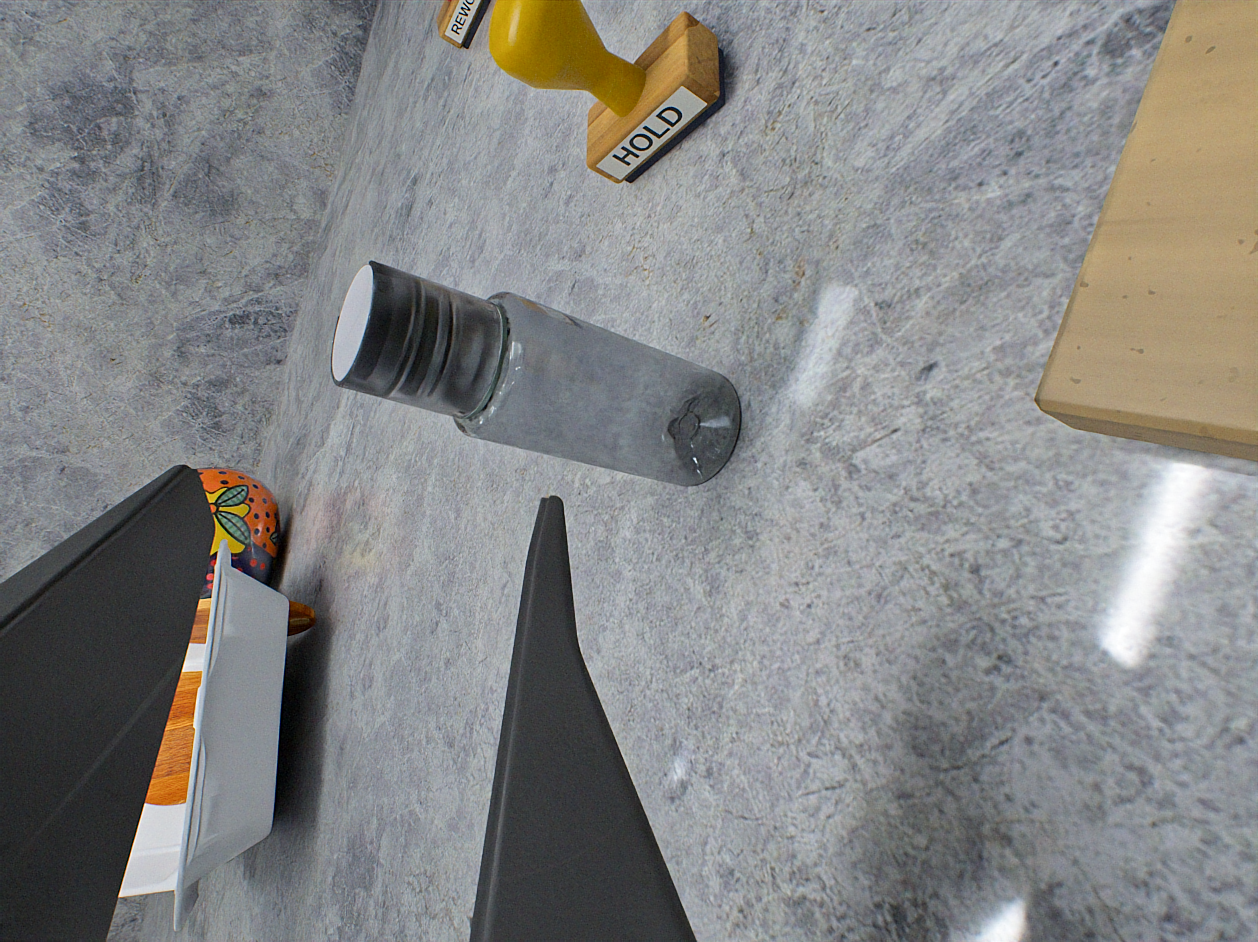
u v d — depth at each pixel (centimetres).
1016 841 11.3
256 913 45.4
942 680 12.7
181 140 67.2
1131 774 10.3
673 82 20.3
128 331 68.6
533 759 6.1
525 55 19.3
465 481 31.6
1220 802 9.4
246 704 38.5
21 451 66.2
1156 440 10.4
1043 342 12.4
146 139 65.7
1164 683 10.1
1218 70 9.6
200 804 34.5
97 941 8.7
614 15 28.5
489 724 25.7
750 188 19.6
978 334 13.4
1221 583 9.8
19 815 7.3
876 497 14.5
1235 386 8.8
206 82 67.2
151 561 8.8
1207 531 10.1
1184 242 9.5
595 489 23.0
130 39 63.4
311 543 52.3
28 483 67.1
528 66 19.6
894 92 16.2
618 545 21.4
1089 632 11.0
